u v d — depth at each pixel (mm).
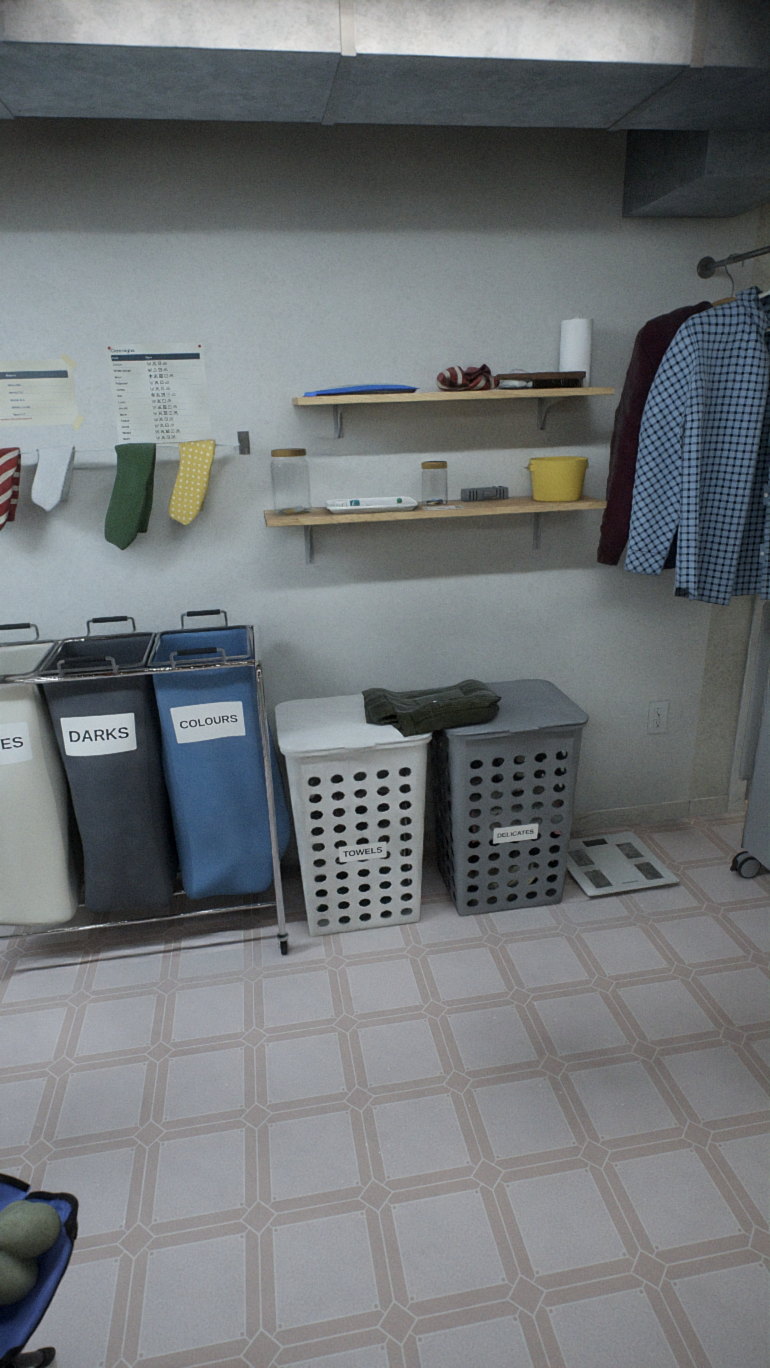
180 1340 1259
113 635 2085
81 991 2021
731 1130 1584
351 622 2302
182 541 2141
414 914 2227
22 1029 1903
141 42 1184
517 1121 1619
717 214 2050
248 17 1196
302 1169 1533
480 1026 1867
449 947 2138
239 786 2006
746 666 2580
